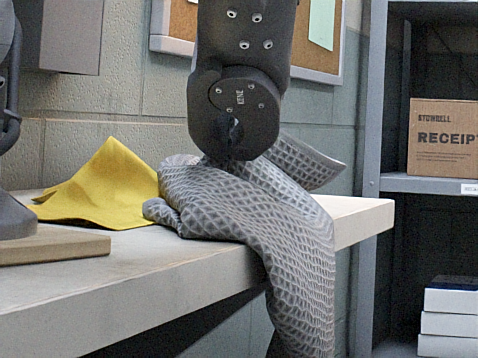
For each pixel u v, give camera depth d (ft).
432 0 6.628
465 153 6.792
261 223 2.002
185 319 3.032
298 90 5.415
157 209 2.148
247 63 2.081
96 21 2.940
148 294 1.485
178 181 2.135
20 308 1.142
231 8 1.932
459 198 7.951
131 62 3.477
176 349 3.027
